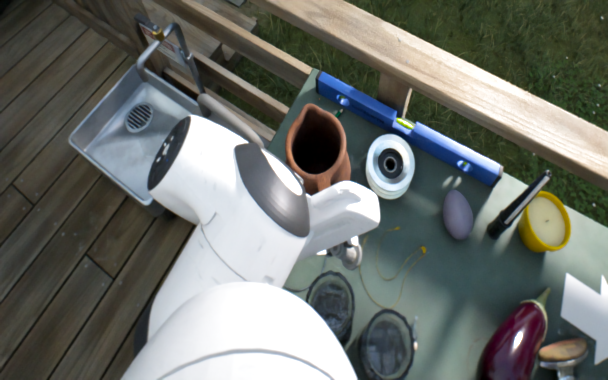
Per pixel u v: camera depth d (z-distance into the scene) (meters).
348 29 0.793
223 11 2.369
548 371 0.602
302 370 0.111
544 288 0.676
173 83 1.616
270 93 2.176
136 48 1.522
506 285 0.675
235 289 0.147
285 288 0.644
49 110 1.536
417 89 0.750
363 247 0.694
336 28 0.791
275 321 0.129
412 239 0.710
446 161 0.800
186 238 1.323
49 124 1.501
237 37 1.065
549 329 0.638
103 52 1.728
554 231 0.681
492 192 0.776
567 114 0.717
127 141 1.366
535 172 2.069
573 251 0.718
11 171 1.376
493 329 0.633
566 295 0.671
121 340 1.124
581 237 0.735
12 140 1.445
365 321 0.626
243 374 0.102
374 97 2.251
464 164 0.786
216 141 0.370
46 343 1.095
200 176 0.335
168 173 0.337
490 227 0.716
